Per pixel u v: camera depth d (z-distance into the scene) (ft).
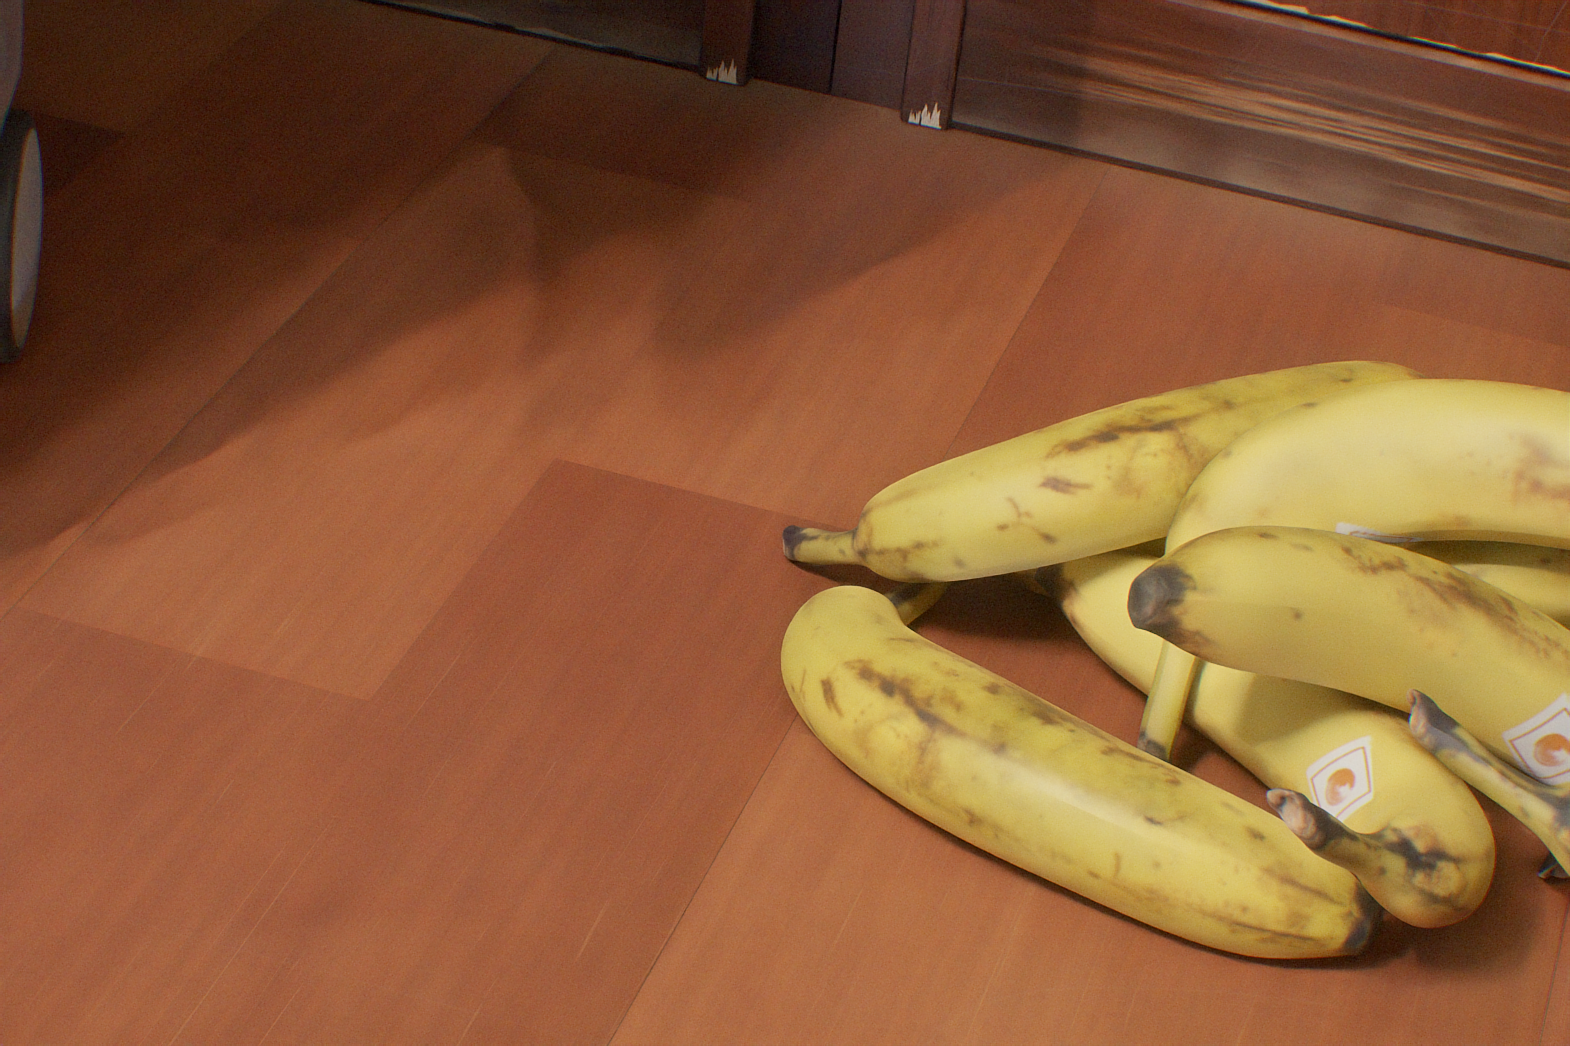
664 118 4.137
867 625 3.036
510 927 2.824
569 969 2.787
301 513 3.318
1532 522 2.959
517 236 3.843
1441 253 4.053
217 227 3.792
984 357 3.718
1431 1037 2.822
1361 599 2.857
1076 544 3.102
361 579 3.233
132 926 2.772
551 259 3.805
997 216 4.007
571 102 4.149
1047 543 3.095
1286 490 3.010
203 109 4.037
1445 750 2.867
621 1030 2.730
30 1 4.251
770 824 2.979
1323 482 3.001
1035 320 3.801
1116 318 3.825
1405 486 2.984
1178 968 2.868
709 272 3.817
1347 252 4.027
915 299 3.813
